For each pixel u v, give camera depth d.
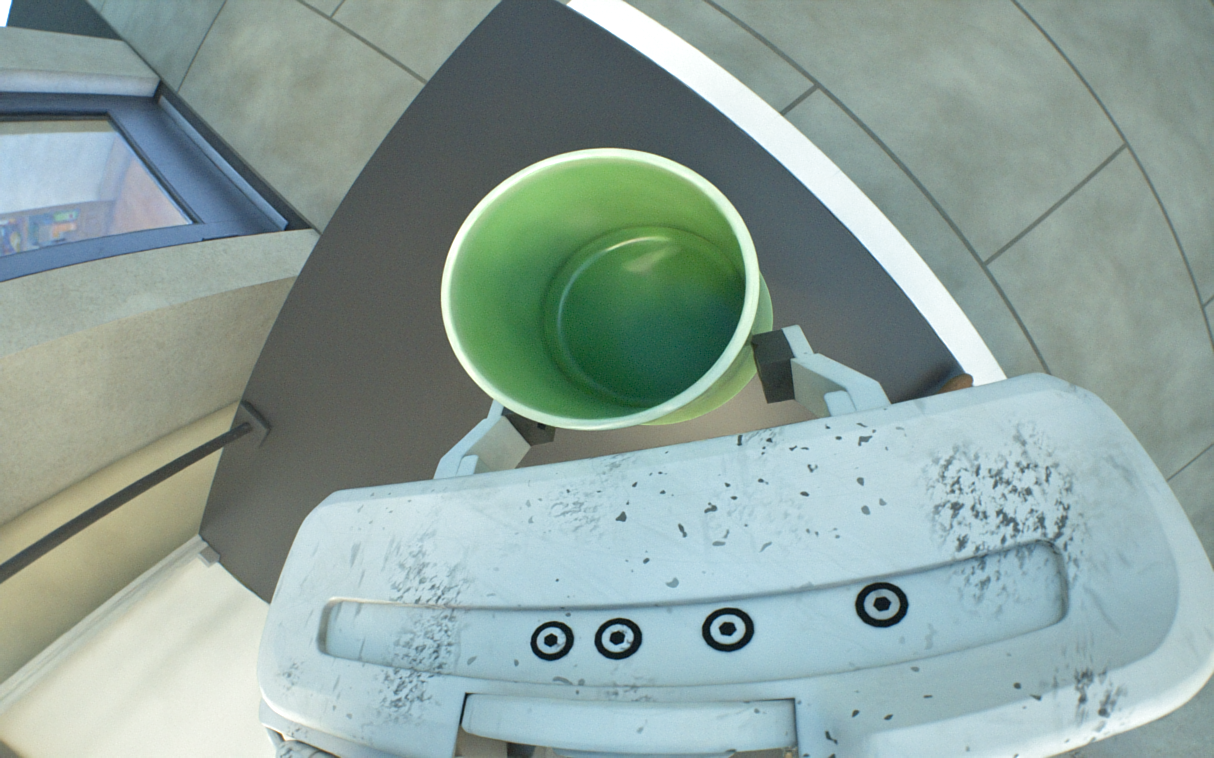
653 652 0.065
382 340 0.453
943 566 0.057
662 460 0.093
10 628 0.486
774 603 0.064
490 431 0.136
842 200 0.296
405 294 0.422
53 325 0.522
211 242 0.923
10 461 0.547
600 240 0.184
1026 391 0.068
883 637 0.053
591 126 0.316
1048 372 0.876
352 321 0.453
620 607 0.073
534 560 0.085
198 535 0.839
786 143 0.289
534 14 0.282
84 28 1.097
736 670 0.058
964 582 0.053
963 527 0.058
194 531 1.003
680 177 0.095
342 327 0.460
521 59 0.302
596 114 0.311
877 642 0.053
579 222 0.146
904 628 0.053
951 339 0.313
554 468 0.103
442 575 0.089
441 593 0.086
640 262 0.185
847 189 0.291
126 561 0.811
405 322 0.436
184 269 0.818
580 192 0.122
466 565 0.089
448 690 0.068
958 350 0.314
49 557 0.657
